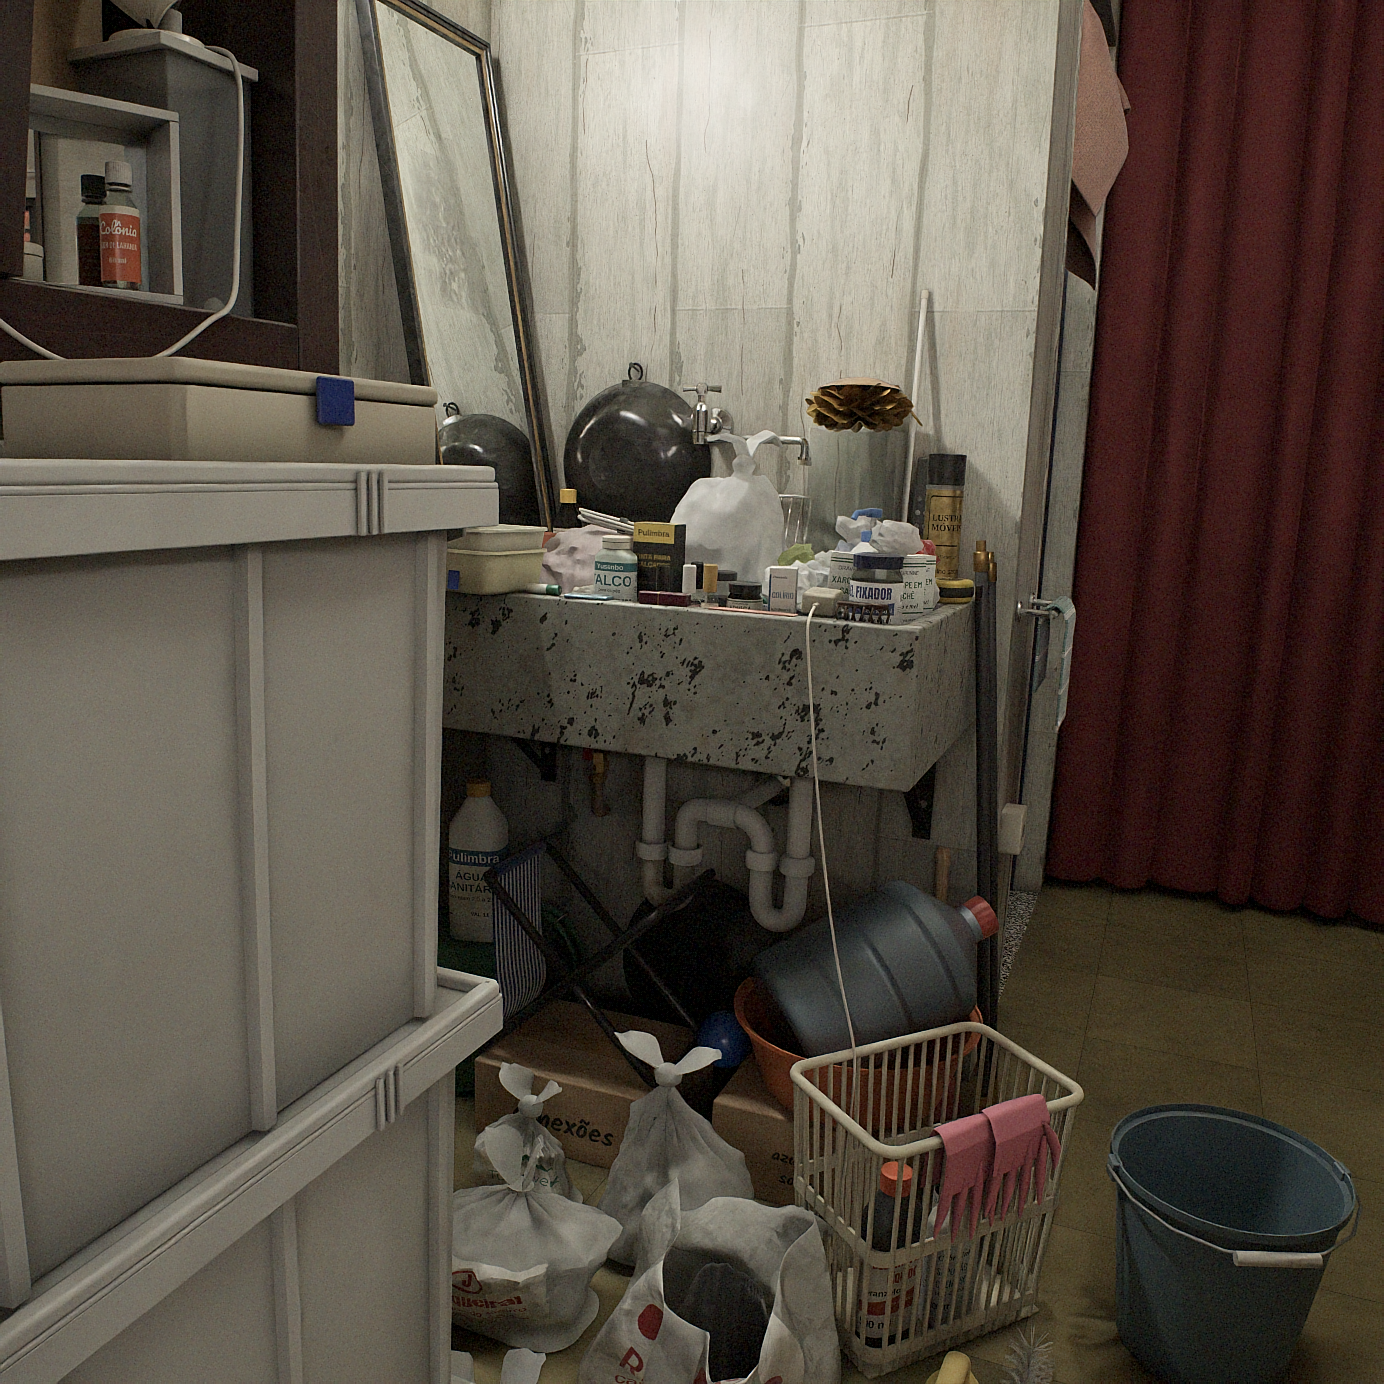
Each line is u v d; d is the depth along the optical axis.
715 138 1.848
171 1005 0.521
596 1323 1.359
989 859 1.742
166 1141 0.527
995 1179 1.259
